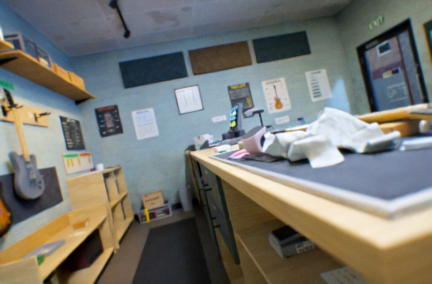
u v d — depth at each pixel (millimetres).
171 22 3635
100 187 2893
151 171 4079
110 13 3056
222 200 921
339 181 288
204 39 4317
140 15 3258
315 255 629
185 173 4168
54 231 2361
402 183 233
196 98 4239
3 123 2024
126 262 2445
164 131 4140
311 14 4523
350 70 4712
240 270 1552
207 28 4113
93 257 2425
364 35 4220
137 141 4062
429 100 3418
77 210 2711
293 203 280
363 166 330
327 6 4338
